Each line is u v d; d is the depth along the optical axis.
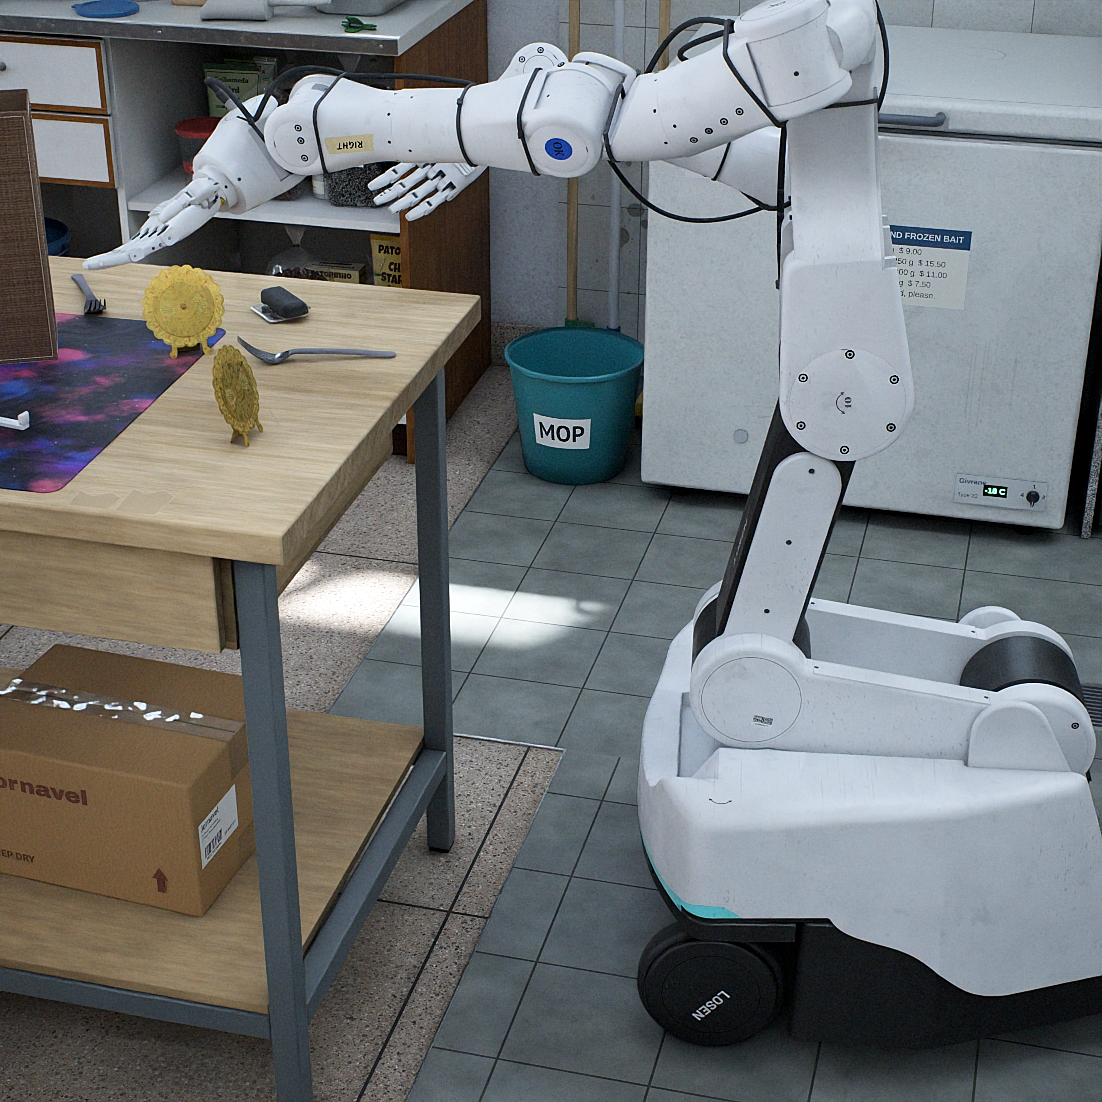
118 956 2.429
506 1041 2.582
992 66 3.703
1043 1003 2.514
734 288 3.737
